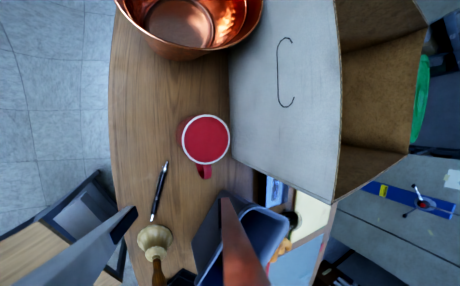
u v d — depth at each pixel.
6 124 0.642
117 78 0.261
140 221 0.317
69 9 0.671
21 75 0.638
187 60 0.295
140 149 0.299
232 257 0.052
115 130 0.275
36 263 0.359
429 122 1.934
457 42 1.190
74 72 0.739
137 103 0.284
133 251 0.317
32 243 0.349
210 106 0.345
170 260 0.358
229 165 0.387
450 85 1.769
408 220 1.098
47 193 0.754
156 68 0.288
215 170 0.373
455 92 1.742
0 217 0.685
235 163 0.393
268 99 0.236
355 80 0.413
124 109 0.276
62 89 0.725
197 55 0.241
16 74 0.631
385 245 1.247
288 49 0.185
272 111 0.231
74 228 0.655
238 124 0.333
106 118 0.869
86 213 0.679
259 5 0.204
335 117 0.144
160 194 0.328
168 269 0.359
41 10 0.635
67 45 0.695
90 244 0.058
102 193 0.794
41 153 0.718
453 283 0.940
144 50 0.272
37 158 0.712
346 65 0.429
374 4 0.205
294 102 0.190
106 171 0.909
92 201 0.748
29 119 0.673
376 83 0.358
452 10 0.906
